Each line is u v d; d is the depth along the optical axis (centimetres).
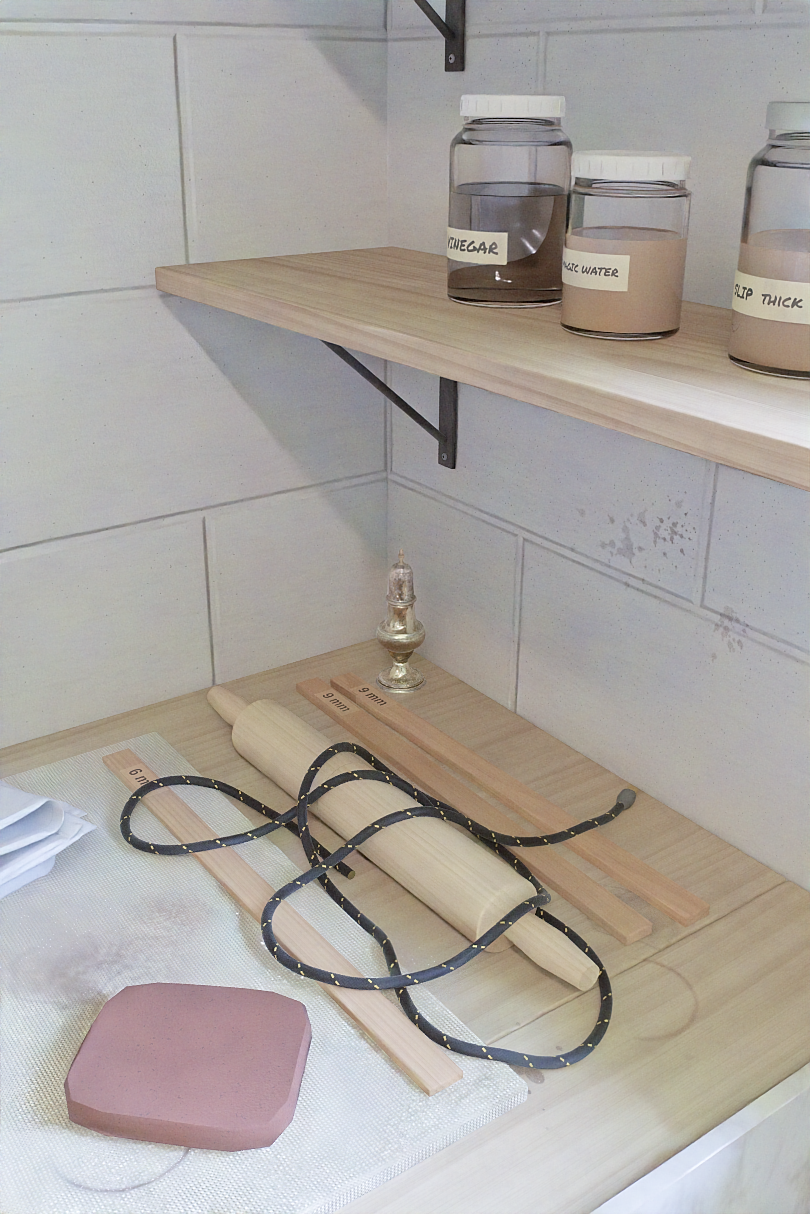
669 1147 65.4
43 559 101.7
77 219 93.7
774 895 86.1
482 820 93.4
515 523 105.3
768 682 85.7
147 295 99.3
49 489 99.9
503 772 99.9
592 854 89.3
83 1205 60.1
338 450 115.8
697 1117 67.3
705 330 73.1
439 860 81.8
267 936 78.0
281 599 117.8
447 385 107.7
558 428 97.8
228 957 77.8
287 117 101.2
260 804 95.1
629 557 94.5
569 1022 74.4
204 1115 63.0
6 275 92.0
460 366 67.4
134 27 91.2
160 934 79.8
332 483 116.7
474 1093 67.2
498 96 74.4
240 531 112.4
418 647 123.0
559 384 61.0
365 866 89.3
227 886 83.9
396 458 118.3
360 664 120.3
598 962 78.3
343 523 119.1
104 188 94.2
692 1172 61.2
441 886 80.7
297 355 109.6
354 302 81.5
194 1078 65.4
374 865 89.4
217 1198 60.6
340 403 114.1
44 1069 68.6
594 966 74.1
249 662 118.0
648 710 96.8
